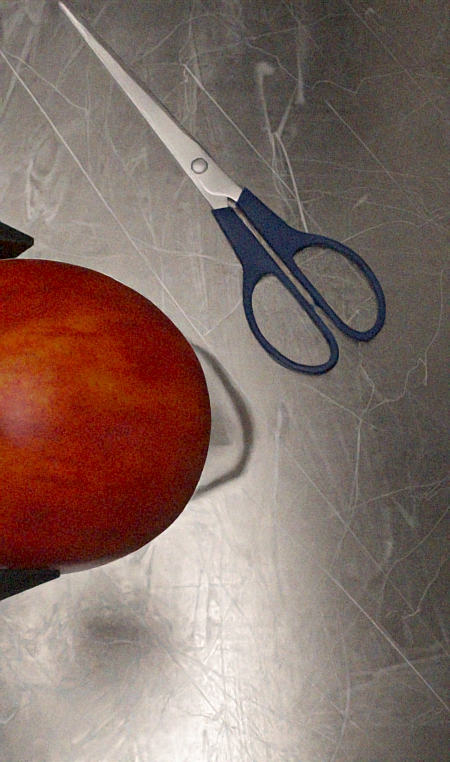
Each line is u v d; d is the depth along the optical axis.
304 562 0.685
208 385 0.700
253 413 0.698
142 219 0.715
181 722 0.671
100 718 0.671
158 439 0.369
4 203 0.716
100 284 0.381
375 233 0.714
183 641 0.678
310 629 0.679
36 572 0.370
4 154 0.721
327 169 0.720
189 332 0.705
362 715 0.672
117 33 0.733
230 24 0.734
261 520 0.688
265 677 0.675
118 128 0.723
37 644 0.677
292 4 0.736
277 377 0.701
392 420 0.697
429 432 0.696
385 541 0.687
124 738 0.669
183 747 0.669
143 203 0.716
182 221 0.715
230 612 0.680
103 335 0.367
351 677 0.675
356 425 0.697
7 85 0.727
